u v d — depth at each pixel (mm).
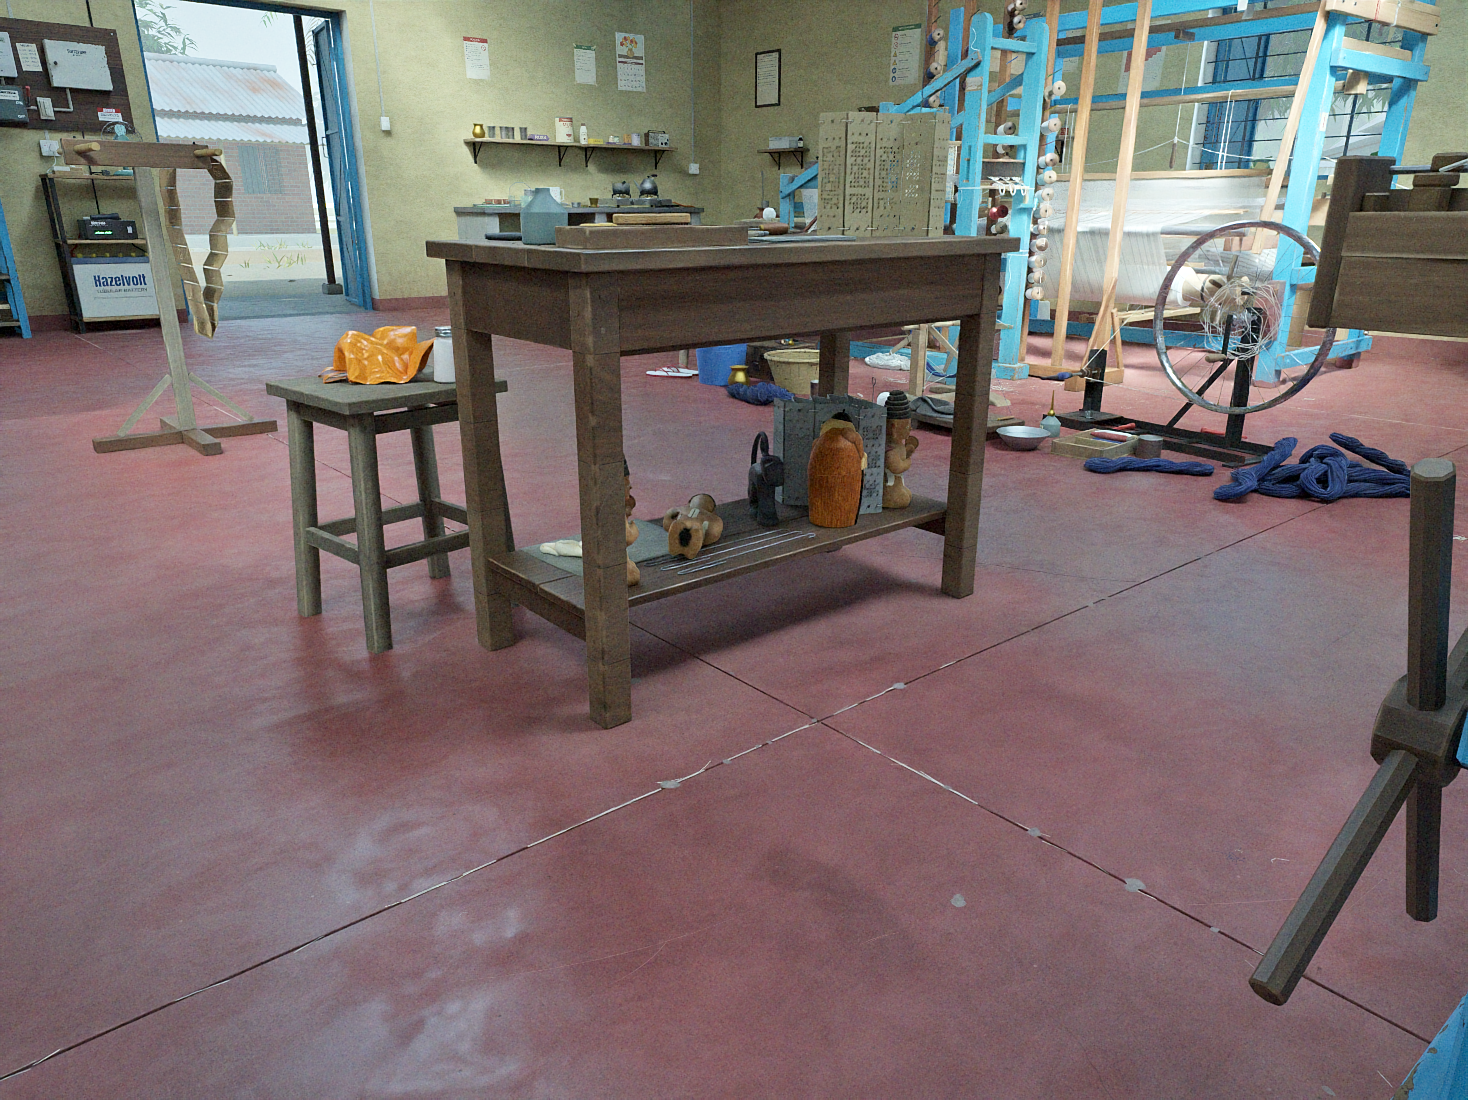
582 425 1588
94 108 6769
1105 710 1808
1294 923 752
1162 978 1187
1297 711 1809
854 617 2208
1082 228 5061
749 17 9387
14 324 6461
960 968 1199
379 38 7789
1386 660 2013
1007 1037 1102
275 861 1391
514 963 1205
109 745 1688
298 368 5460
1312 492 3057
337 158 8356
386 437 3882
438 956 1216
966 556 2287
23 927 1271
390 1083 1044
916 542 2699
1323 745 1697
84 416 4220
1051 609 2256
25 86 6422
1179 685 1903
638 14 9118
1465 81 5529
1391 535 2765
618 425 1594
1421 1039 1113
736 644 2071
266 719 1770
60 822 1482
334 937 1249
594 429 1568
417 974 1189
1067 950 1229
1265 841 1442
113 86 6806
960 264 2034
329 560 2551
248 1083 1046
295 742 1695
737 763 1632
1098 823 1479
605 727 1732
